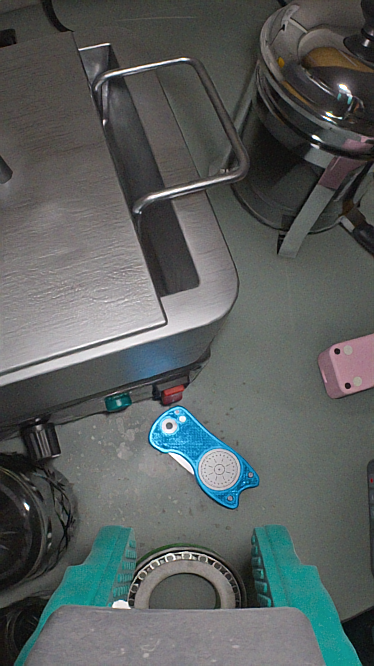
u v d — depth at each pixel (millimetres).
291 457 320
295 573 126
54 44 194
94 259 172
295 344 339
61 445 306
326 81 207
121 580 132
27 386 176
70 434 309
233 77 389
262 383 330
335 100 211
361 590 303
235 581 282
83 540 294
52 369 166
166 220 202
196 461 303
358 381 308
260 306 342
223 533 304
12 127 182
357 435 329
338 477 320
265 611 55
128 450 310
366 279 357
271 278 348
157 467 310
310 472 319
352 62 202
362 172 258
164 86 379
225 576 283
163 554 285
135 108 195
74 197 177
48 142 182
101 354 169
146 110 194
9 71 189
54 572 287
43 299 167
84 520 297
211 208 186
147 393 285
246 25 408
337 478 320
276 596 115
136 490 305
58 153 181
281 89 222
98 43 202
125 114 218
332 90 208
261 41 226
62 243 172
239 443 319
